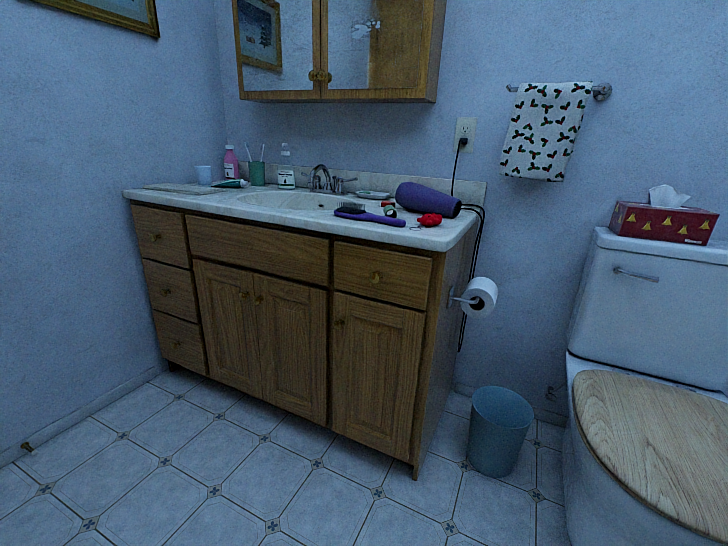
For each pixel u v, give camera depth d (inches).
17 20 37.19
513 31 41.20
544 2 39.15
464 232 37.40
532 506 41.76
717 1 33.58
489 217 49.07
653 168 39.61
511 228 48.27
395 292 34.83
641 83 37.78
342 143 55.22
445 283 34.68
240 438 49.21
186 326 52.80
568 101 38.22
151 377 59.89
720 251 33.89
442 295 34.47
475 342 56.14
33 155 40.52
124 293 53.27
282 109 57.97
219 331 50.00
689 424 30.86
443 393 51.99
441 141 48.64
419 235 32.08
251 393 51.03
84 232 46.79
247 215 39.99
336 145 55.78
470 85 44.92
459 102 46.10
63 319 46.56
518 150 41.86
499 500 42.28
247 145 59.02
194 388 58.44
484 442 43.53
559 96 38.45
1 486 41.13
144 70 49.61
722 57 34.60
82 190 45.63
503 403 48.07
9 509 38.71
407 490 42.96
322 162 57.86
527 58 41.44
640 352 39.87
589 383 35.92
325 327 40.51
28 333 43.41
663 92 37.25
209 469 44.44
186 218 44.98
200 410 53.85
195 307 50.44
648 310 38.16
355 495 42.05
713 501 24.09
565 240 45.83
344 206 37.87
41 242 42.80
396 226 35.13
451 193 46.40
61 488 41.23
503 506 41.60
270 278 41.83
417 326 34.98
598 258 38.94
